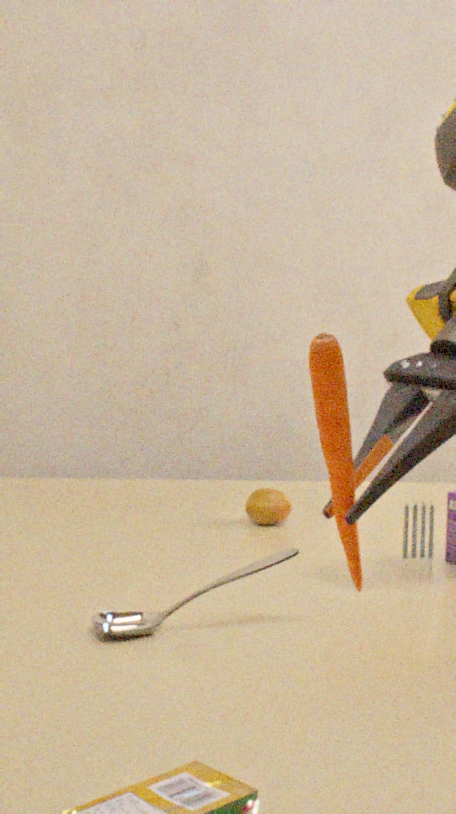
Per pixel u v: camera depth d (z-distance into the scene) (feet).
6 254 6.381
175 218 6.348
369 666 3.701
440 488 5.857
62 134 6.285
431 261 6.376
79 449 6.538
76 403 6.500
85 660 3.729
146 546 4.893
